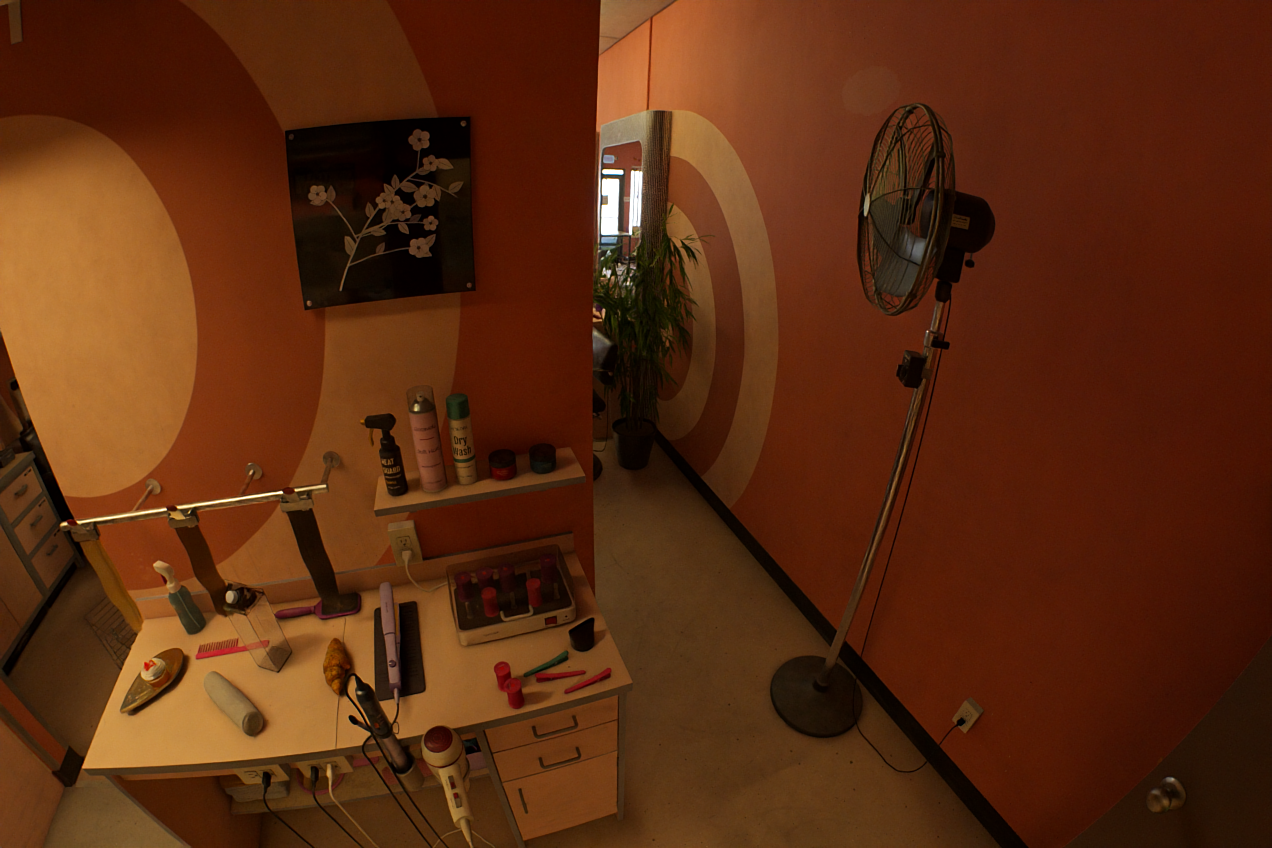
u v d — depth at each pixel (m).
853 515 1.994
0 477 1.428
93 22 0.476
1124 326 0.916
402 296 0.976
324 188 0.820
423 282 0.982
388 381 1.060
